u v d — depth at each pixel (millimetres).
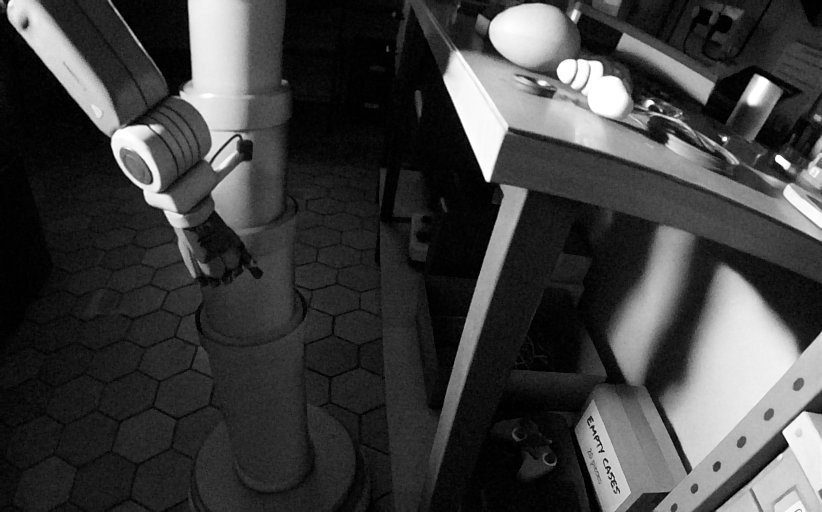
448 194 1519
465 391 401
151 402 990
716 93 608
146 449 929
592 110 284
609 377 1295
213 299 494
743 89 577
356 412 1179
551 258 301
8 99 1316
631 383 1201
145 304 1127
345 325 1326
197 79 297
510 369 390
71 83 184
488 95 228
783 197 341
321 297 1358
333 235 1551
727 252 847
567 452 1029
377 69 1976
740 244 292
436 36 391
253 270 407
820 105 582
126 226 1266
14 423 819
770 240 291
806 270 321
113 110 203
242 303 504
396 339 1119
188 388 1046
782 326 751
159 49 1691
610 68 337
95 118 211
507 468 954
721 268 869
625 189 244
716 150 324
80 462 851
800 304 709
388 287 1217
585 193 242
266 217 441
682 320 998
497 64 303
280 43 307
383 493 1088
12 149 767
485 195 1600
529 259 298
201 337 538
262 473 788
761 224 278
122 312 1085
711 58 715
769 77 558
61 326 990
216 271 365
